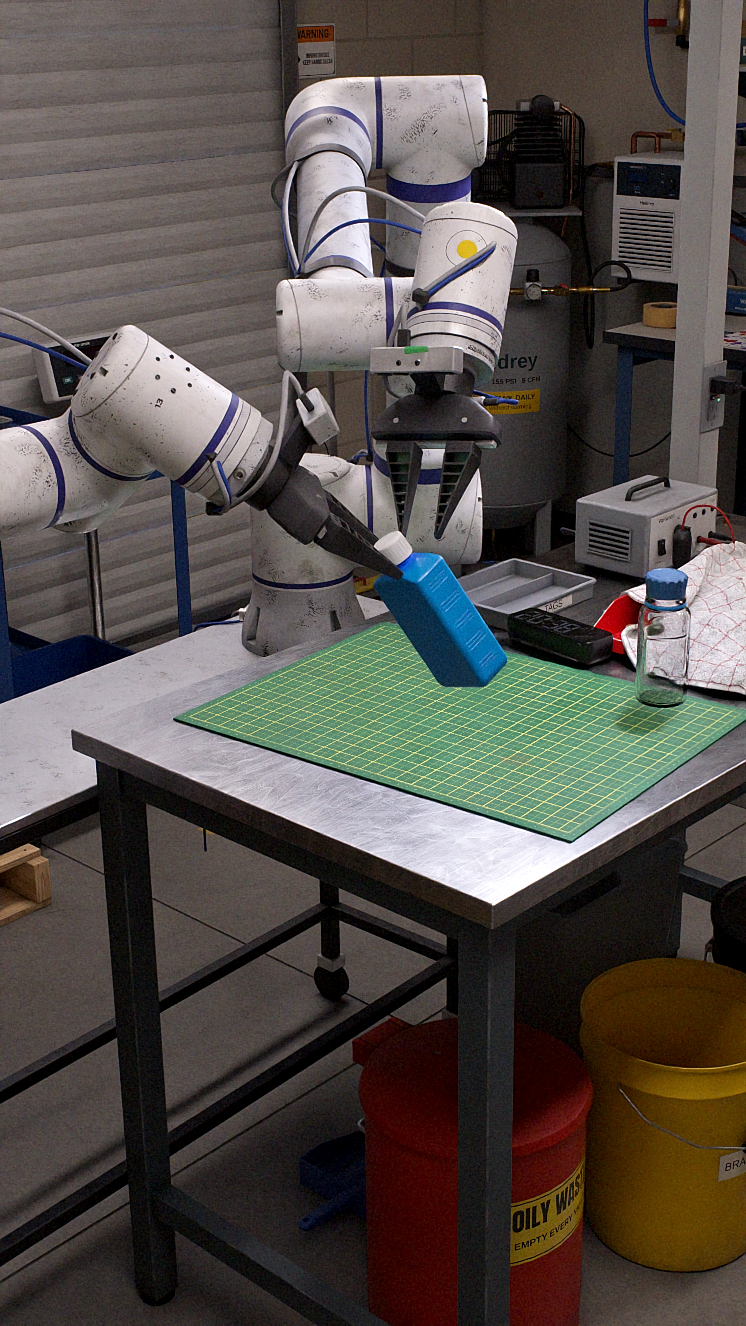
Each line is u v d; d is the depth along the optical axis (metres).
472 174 5.237
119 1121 2.991
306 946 3.524
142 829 2.318
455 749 2.185
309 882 3.774
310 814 2.028
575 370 5.809
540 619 2.519
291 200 5.134
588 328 5.354
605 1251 2.667
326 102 2.317
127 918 2.338
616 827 1.985
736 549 2.715
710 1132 2.518
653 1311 2.546
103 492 1.699
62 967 3.462
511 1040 1.947
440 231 1.812
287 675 2.427
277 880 3.785
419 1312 2.372
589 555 2.831
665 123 5.328
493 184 5.444
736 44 2.826
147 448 1.632
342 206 2.100
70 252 4.657
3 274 4.523
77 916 3.651
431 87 2.357
